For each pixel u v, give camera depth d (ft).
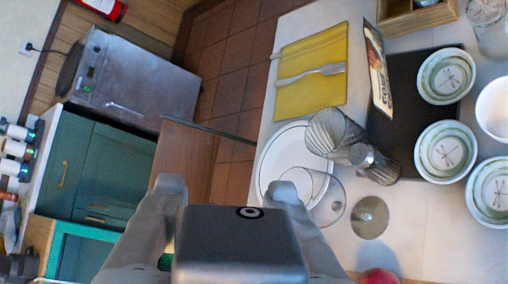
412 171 1.898
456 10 1.908
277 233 0.330
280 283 0.278
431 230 1.742
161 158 3.668
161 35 9.553
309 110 2.576
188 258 0.280
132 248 0.499
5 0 7.048
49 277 4.385
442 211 1.728
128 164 7.024
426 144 1.837
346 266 2.032
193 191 3.766
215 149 3.939
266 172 2.671
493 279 1.460
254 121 7.001
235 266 0.277
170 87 7.891
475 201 1.584
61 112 6.243
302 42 2.829
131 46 7.349
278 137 2.662
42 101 7.539
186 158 3.788
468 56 1.744
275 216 0.362
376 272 1.686
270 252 0.298
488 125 1.574
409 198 1.878
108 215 6.678
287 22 3.048
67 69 7.304
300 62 2.784
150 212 0.612
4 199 6.469
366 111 2.235
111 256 0.474
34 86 7.364
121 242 0.510
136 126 7.445
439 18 1.945
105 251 6.588
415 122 1.962
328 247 0.548
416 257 1.757
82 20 8.182
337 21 2.627
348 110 2.338
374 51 2.101
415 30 2.101
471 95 1.770
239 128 7.273
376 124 2.145
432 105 1.912
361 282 1.680
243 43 8.048
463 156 1.687
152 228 0.561
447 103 1.772
